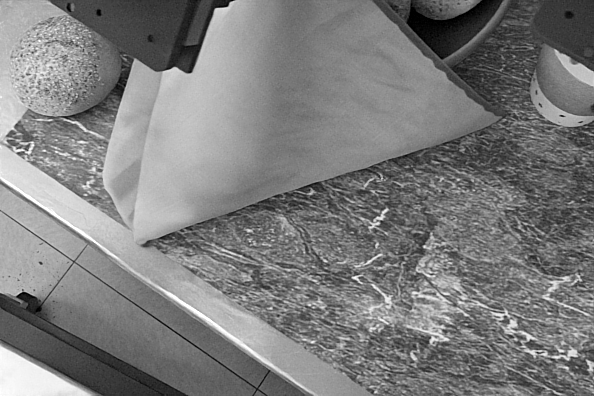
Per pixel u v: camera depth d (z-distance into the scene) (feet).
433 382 1.527
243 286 1.591
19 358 1.618
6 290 4.595
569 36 0.855
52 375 1.607
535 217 1.624
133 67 1.704
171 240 1.623
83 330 4.516
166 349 4.474
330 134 1.514
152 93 1.688
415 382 1.527
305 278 1.594
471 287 1.582
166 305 4.551
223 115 1.370
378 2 1.319
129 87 1.685
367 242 1.614
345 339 1.555
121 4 0.940
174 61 0.942
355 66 1.406
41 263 4.638
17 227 4.711
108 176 1.617
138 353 4.470
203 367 4.440
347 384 1.533
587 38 0.854
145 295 4.571
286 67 1.332
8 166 1.684
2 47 1.771
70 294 4.581
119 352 4.474
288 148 1.477
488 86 1.716
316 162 1.552
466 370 1.533
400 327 1.560
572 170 1.654
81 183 1.664
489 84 1.717
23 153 1.687
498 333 1.553
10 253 4.663
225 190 1.482
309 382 1.535
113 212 1.643
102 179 1.666
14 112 1.722
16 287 4.600
